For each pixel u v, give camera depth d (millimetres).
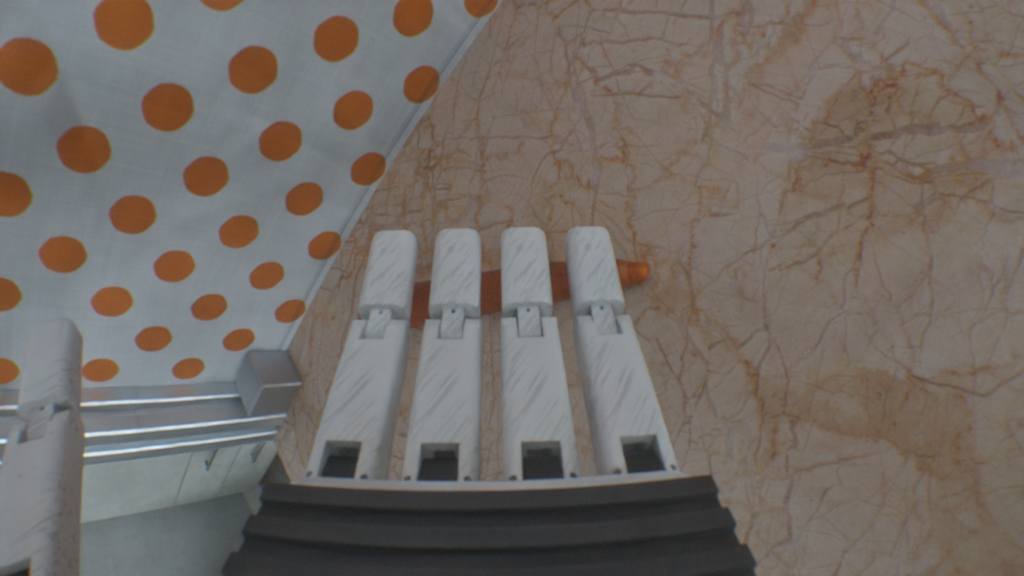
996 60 116
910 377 132
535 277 126
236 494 1833
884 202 142
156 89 170
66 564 55
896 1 138
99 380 245
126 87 160
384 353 107
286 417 349
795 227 161
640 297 195
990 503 109
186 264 242
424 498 64
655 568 51
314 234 295
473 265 129
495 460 230
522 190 235
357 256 307
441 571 52
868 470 136
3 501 55
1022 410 107
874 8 143
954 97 126
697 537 57
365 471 82
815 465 148
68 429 75
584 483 71
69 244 183
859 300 145
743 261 172
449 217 261
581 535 57
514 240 134
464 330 114
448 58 264
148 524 1447
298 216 276
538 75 235
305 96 224
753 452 162
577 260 130
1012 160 114
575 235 136
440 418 92
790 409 156
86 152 164
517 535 58
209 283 262
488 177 248
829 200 154
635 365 104
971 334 120
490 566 54
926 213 132
